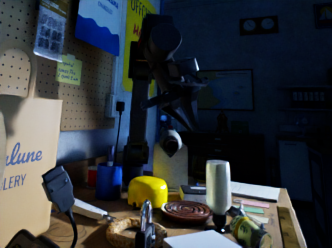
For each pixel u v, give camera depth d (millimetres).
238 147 3625
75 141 906
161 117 7918
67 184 428
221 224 528
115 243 459
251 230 470
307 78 4166
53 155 536
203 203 706
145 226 402
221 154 3688
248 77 4486
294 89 4203
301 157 3596
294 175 3582
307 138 3692
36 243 329
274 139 4159
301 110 4093
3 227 428
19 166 461
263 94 4360
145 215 390
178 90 553
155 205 660
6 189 436
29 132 484
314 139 3569
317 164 2275
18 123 463
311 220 3084
